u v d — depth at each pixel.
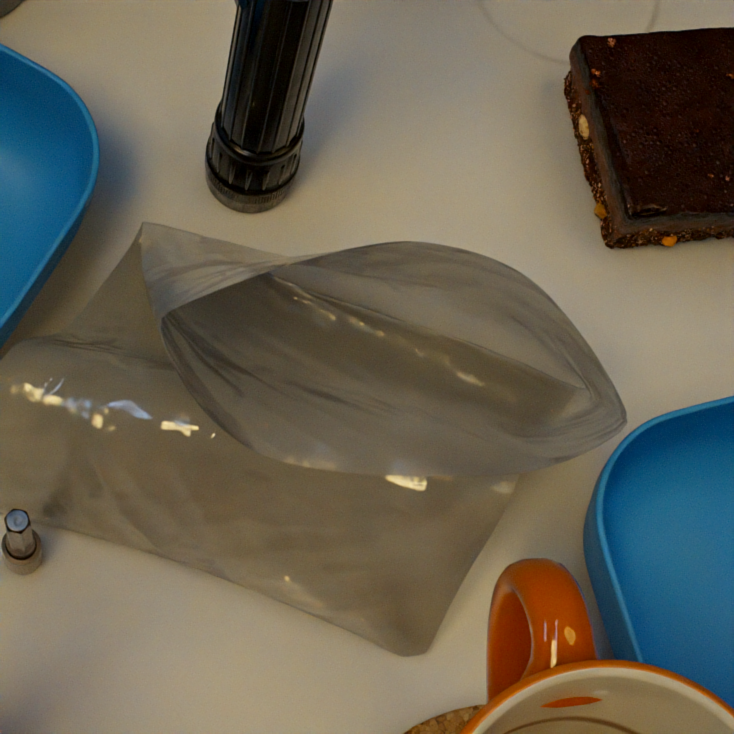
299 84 0.437
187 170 0.502
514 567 0.394
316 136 0.514
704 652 0.473
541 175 0.524
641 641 0.468
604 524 0.475
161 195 0.497
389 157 0.516
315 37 0.417
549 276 0.512
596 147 0.511
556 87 0.537
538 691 0.357
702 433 0.475
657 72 0.512
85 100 0.503
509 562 0.477
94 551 0.455
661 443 0.470
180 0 0.522
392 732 0.453
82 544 0.455
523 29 0.543
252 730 0.446
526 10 0.546
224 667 0.450
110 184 0.495
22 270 0.471
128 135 0.502
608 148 0.498
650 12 0.556
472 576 0.473
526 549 0.479
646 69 0.511
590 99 0.508
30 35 0.508
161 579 0.456
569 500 0.487
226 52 0.519
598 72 0.507
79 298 0.480
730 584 0.482
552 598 0.379
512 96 0.533
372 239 0.505
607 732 0.395
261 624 0.457
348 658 0.458
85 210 0.448
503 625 0.411
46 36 0.509
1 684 0.437
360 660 0.458
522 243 0.514
